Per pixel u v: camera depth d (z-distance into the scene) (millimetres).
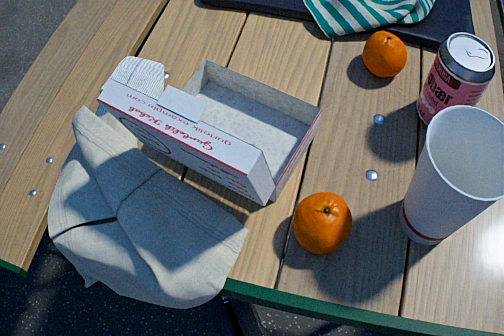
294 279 416
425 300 400
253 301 424
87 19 1054
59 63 979
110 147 467
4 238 760
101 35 1019
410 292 405
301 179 502
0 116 907
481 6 617
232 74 504
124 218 428
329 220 392
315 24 589
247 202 458
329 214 395
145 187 454
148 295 435
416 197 377
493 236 429
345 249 430
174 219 443
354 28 557
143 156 477
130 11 1059
